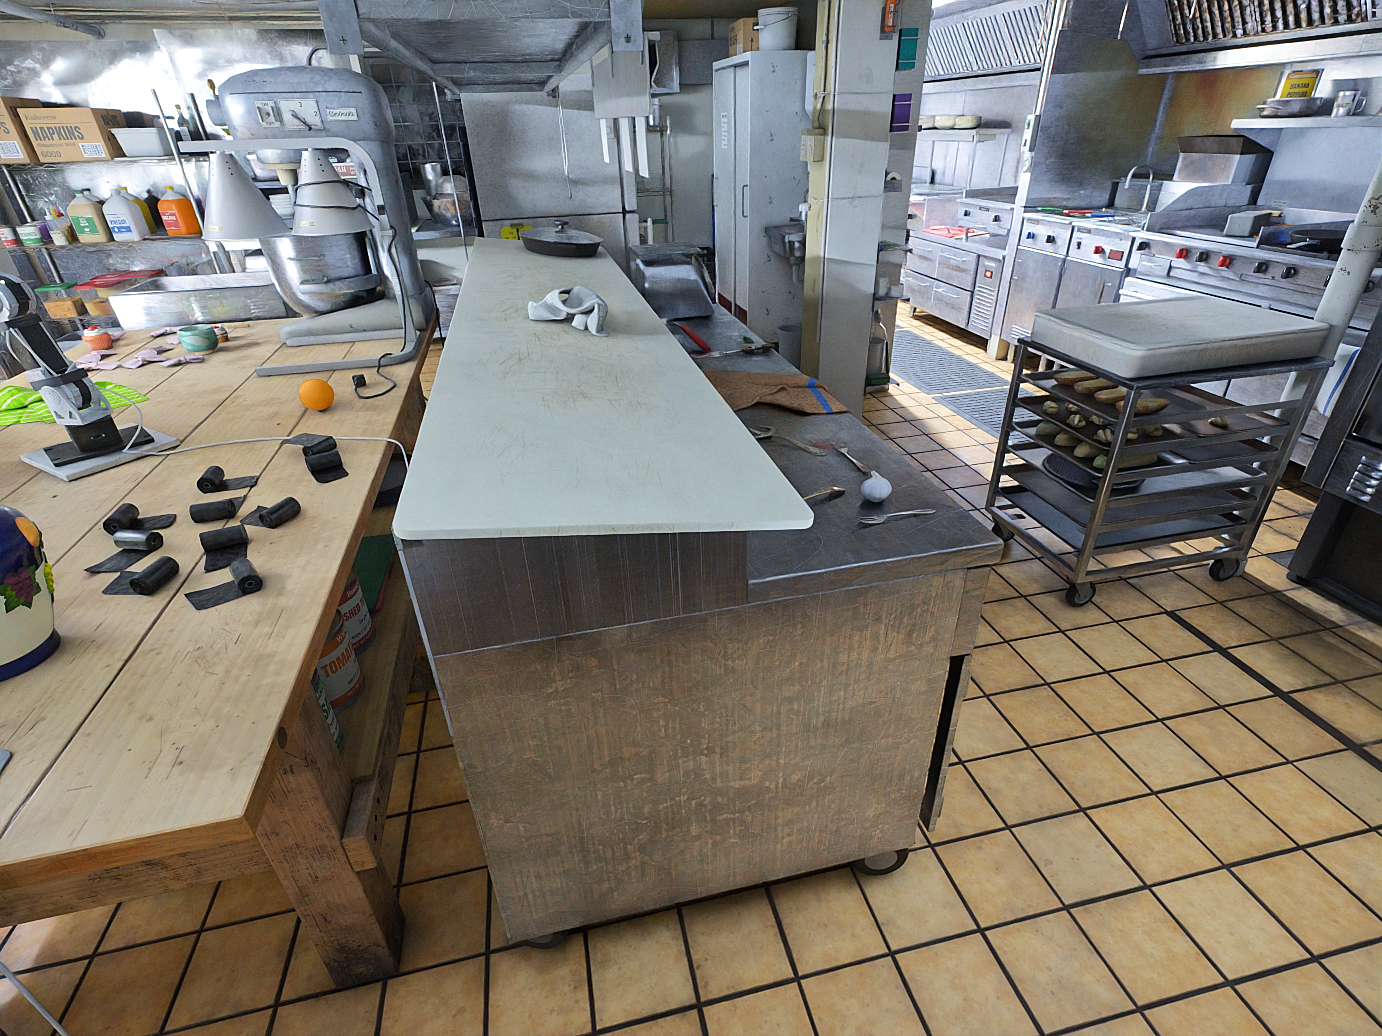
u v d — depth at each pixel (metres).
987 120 5.705
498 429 0.943
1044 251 4.270
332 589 1.099
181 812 0.739
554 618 0.972
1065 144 4.155
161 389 1.978
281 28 4.539
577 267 2.153
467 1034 1.323
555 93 2.431
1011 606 2.402
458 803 1.775
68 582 1.130
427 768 1.872
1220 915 1.475
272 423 1.722
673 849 1.275
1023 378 2.398
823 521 1.164
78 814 0.742
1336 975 1.371
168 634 1.003
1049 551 2.406
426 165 4.853
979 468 3.334
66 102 4.482
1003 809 1.708
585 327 1.460
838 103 2.611
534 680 1.016
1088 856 1.596
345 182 2.007
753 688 1.124
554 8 0.764
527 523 0.725
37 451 1.567
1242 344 1.999
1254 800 1.712
